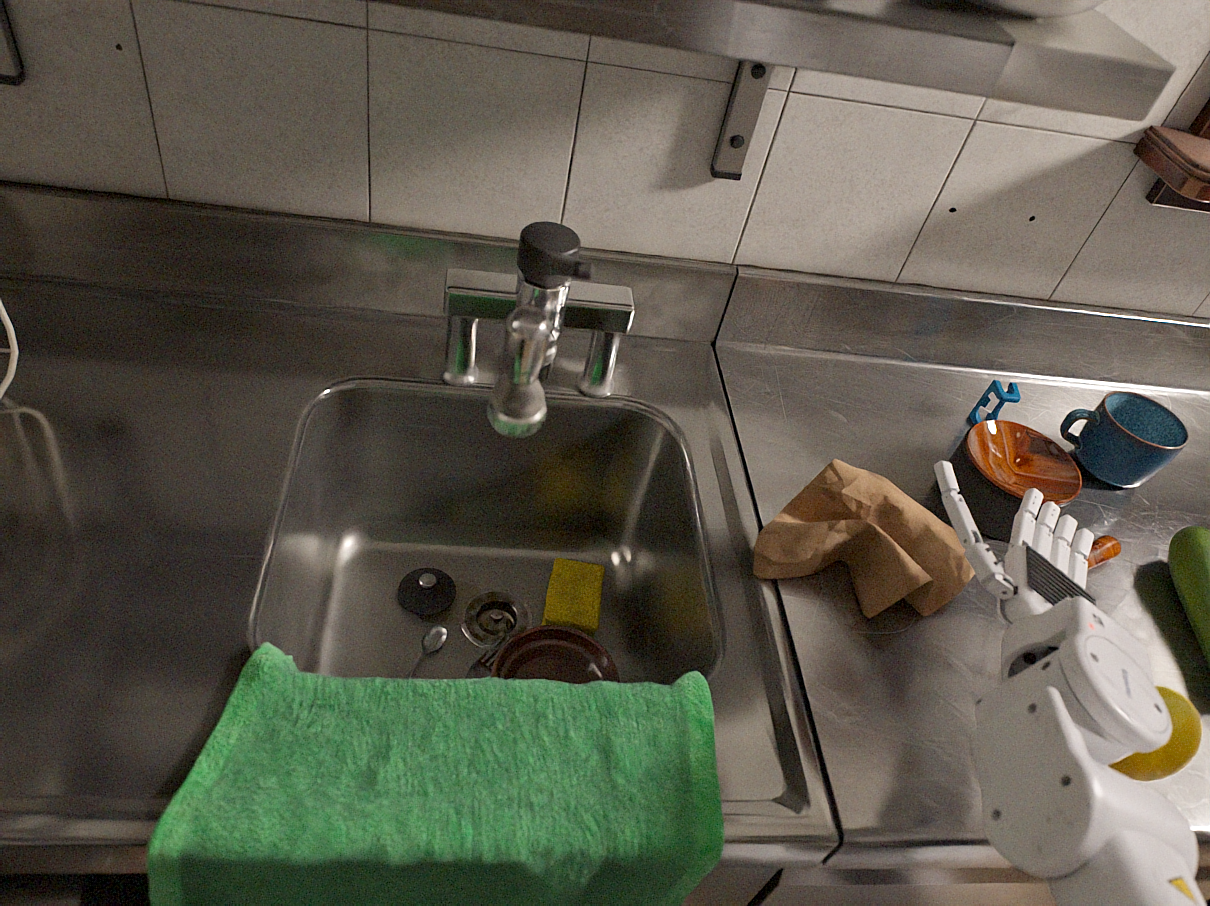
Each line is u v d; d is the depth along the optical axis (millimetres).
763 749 683
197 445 807
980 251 1001
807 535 792
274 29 780
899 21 570
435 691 663
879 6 585
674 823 615
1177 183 860
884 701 727
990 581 689
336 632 966
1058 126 897
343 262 939
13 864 565
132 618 671
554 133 866
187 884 592
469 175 892
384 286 964
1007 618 690
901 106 870
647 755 656
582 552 1101
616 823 607
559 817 605
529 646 953
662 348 1035
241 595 702
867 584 787
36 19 761
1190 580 849
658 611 939
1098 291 1054
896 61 586
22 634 647
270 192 892
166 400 841
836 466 856
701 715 686
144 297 939
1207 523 969
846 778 671
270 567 737
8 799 563
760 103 842
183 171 869
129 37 777
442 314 996
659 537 966
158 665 648
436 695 660
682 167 902
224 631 677
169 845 551
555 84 832
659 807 624
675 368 1015
